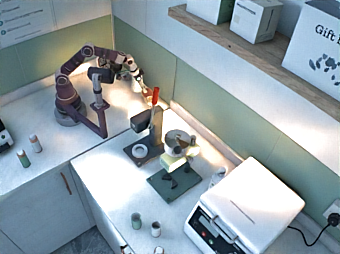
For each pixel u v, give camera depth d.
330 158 0.843
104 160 1.230
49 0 1.280
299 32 0.576
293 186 1.028
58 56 1.516
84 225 1.721
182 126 1.410
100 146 1.285
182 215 1.068
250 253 0.777
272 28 0.724
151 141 1.269
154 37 1.348
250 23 0.701
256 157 1.135
